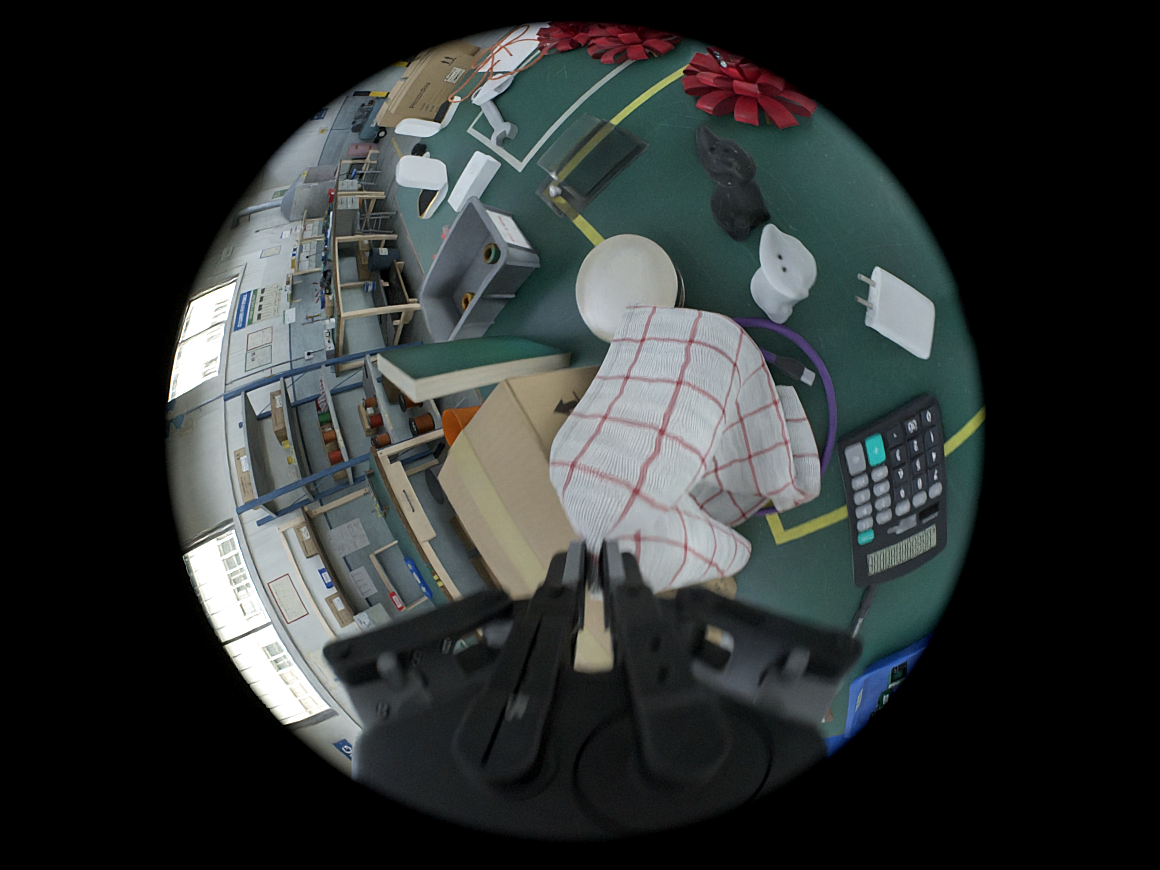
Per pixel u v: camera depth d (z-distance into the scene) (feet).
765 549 0.765
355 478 5.564
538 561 0.731
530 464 0.627
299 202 5.025
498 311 1.188
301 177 4.256
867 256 0.339
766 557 0.767
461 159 1.063
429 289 1.247
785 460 0.591
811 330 0.533
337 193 5.268
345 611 3.693
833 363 0.517
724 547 0.579
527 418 0.612
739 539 0.657
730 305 0.656
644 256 0.666
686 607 0.214
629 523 0.405
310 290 6.112
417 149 1.234
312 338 5.892
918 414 0.332
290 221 5.445
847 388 0.505
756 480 0.646
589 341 0.973
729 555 0.585
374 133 6.154
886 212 0.218
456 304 1.390
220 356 3.254
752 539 0.790
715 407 0.484
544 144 0.771
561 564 0.342
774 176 0.412
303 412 5.194
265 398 4.380
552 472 0.498
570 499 0.421
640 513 0.407
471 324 1.148
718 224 0.551
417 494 6.665
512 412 0.616
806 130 0.240
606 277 0.755
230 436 3.275
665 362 0.531
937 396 0.284
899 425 0.381
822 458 0.583
